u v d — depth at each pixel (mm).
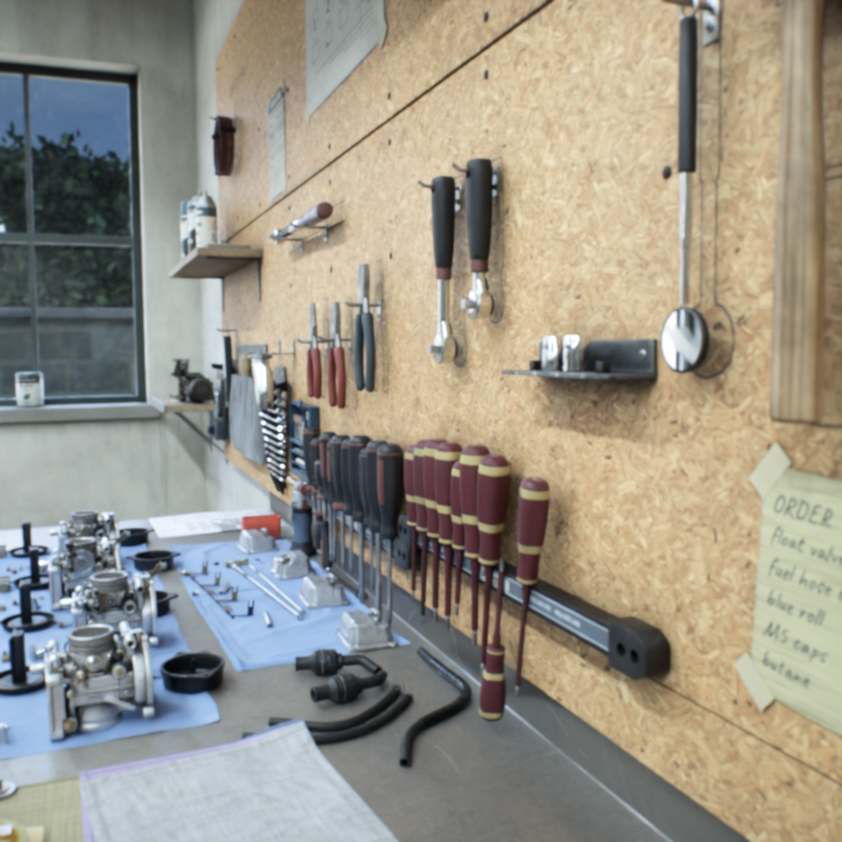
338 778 750
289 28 1619
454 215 918
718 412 564
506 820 686
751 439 537
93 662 839
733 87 538
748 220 531
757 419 531
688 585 599
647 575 643
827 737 487
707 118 562
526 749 810
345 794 723
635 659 627
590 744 755
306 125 1525
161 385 3194
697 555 589
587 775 758
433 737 837
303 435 1466
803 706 502
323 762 780
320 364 1419
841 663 475
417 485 979
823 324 453
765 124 514
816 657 491
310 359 1455
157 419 3197
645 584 646
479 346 899
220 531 1799
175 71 3125
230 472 2690
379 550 1152
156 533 1782
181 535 1761
